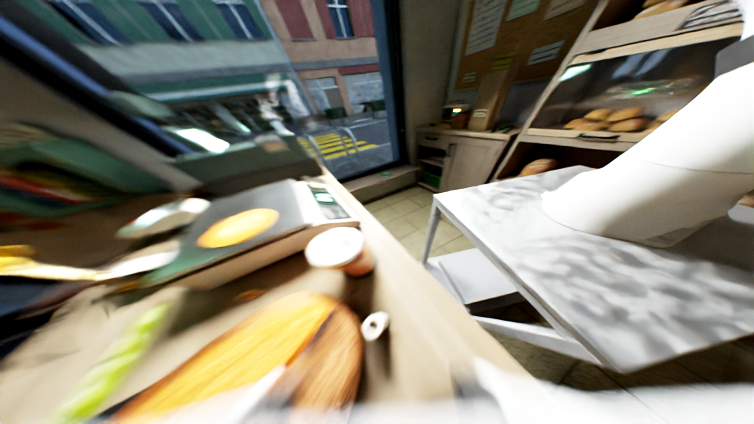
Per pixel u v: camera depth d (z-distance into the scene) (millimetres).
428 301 207
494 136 875
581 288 183
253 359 113
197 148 493
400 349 172
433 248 1201
